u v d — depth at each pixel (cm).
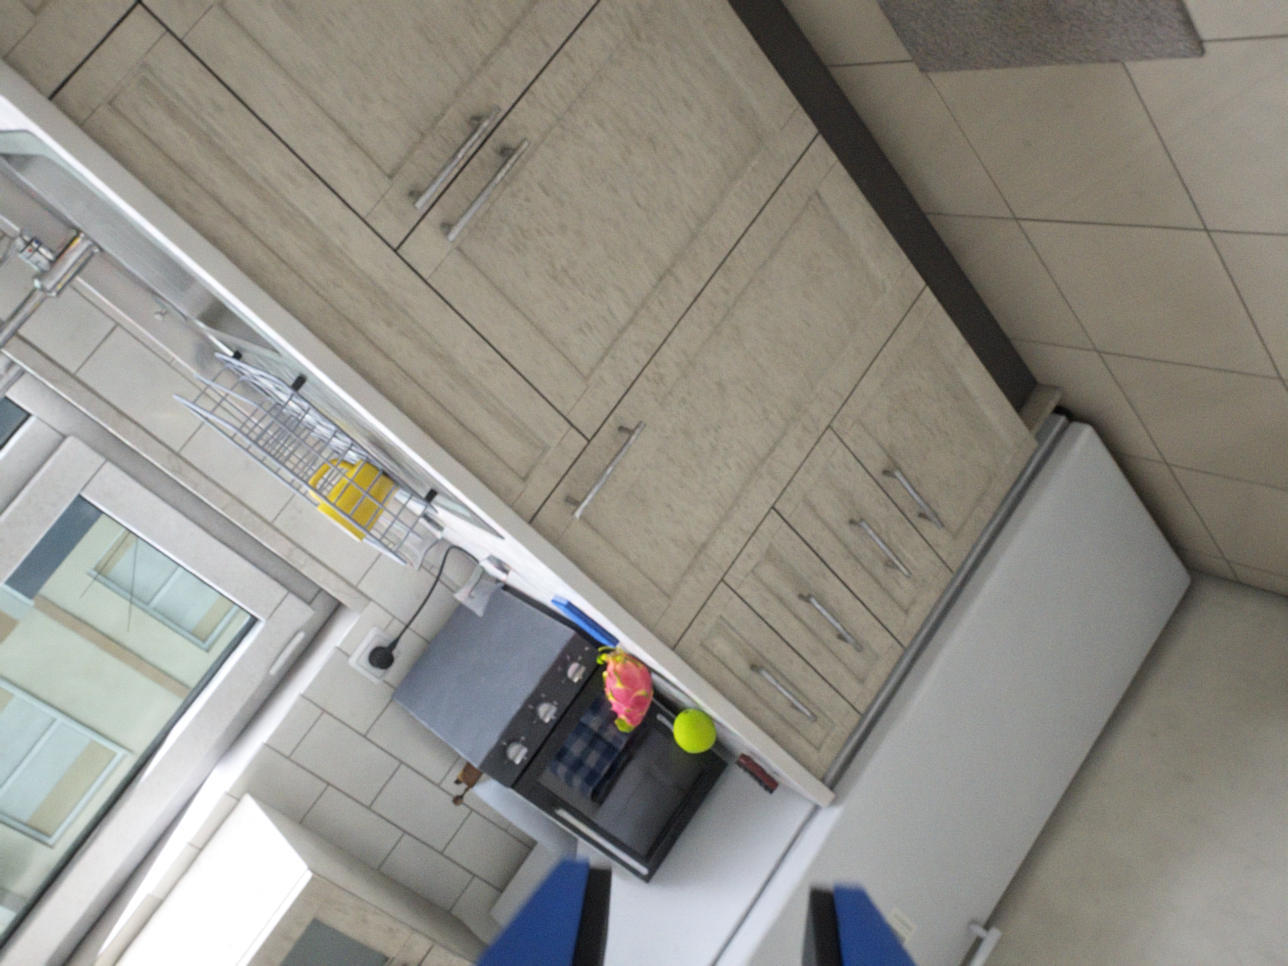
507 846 264.8
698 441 197.3
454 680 227.4
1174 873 242.1
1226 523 251.0
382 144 160.5
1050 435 245.7
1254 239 177.2
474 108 165.8
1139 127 172.7
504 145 169.2
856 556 222.6
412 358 168.2
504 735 211.5
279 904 204.6
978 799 244.3
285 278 156.5
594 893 10.7
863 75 201.4
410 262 165.1
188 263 148.8
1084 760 266.7
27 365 196.2
